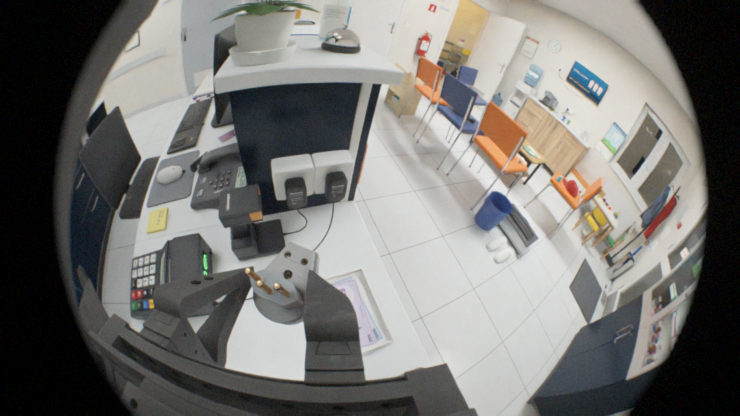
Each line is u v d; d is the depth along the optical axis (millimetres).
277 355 319
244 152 353
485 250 1562
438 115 2971
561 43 2110
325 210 570
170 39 1279
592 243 2069
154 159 802
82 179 371
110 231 734
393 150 2098
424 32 2922
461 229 1645
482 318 1188
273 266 132
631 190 1739
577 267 1687
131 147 634
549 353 1032
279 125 348
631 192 1723
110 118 394
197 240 337
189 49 1599
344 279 458
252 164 382
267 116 323
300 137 389
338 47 347
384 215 1560
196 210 457
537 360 996
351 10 383
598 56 1582
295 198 408
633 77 1124
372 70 323
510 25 2538
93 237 480
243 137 330
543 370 937
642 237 1500
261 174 411
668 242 726
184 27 1298
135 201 613
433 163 2120
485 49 3253
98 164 352
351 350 62
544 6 1977
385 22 2597
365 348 370
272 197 475
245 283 116
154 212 391
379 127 2327
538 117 2787
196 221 439
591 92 1967
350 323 68
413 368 360
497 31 2839
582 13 1240
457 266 1416
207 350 70
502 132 1415
